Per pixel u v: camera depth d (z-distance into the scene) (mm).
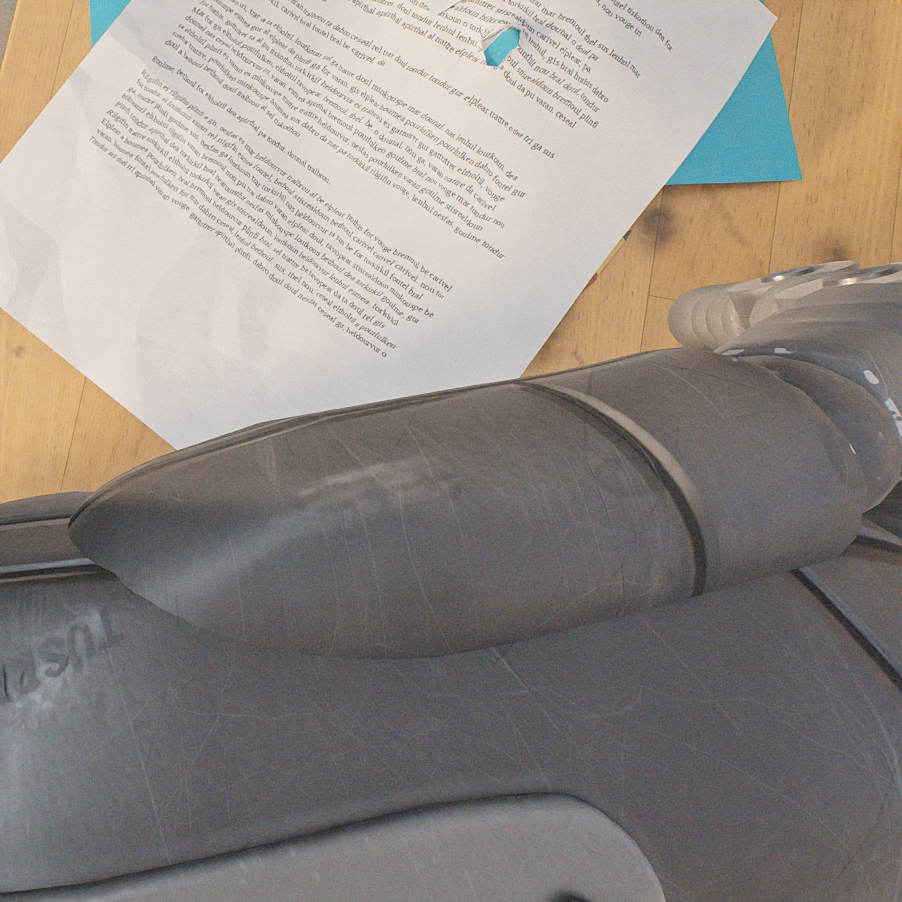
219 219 232
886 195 218
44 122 242
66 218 237
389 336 220
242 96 236
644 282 220
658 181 212
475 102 216
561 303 213
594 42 209
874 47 223
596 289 221
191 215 233
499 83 214
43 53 246
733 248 219
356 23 231
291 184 232
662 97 210
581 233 215
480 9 215
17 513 50
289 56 236
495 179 218
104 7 245
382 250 226
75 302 234
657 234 222
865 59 223
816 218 219
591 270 213
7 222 239
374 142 227
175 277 232
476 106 217
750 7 217
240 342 228
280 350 226
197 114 237
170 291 232
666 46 211
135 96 239
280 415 221
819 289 54
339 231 229
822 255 217
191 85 238
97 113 240
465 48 216
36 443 230
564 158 214
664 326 218
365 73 229
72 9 248
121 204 236
